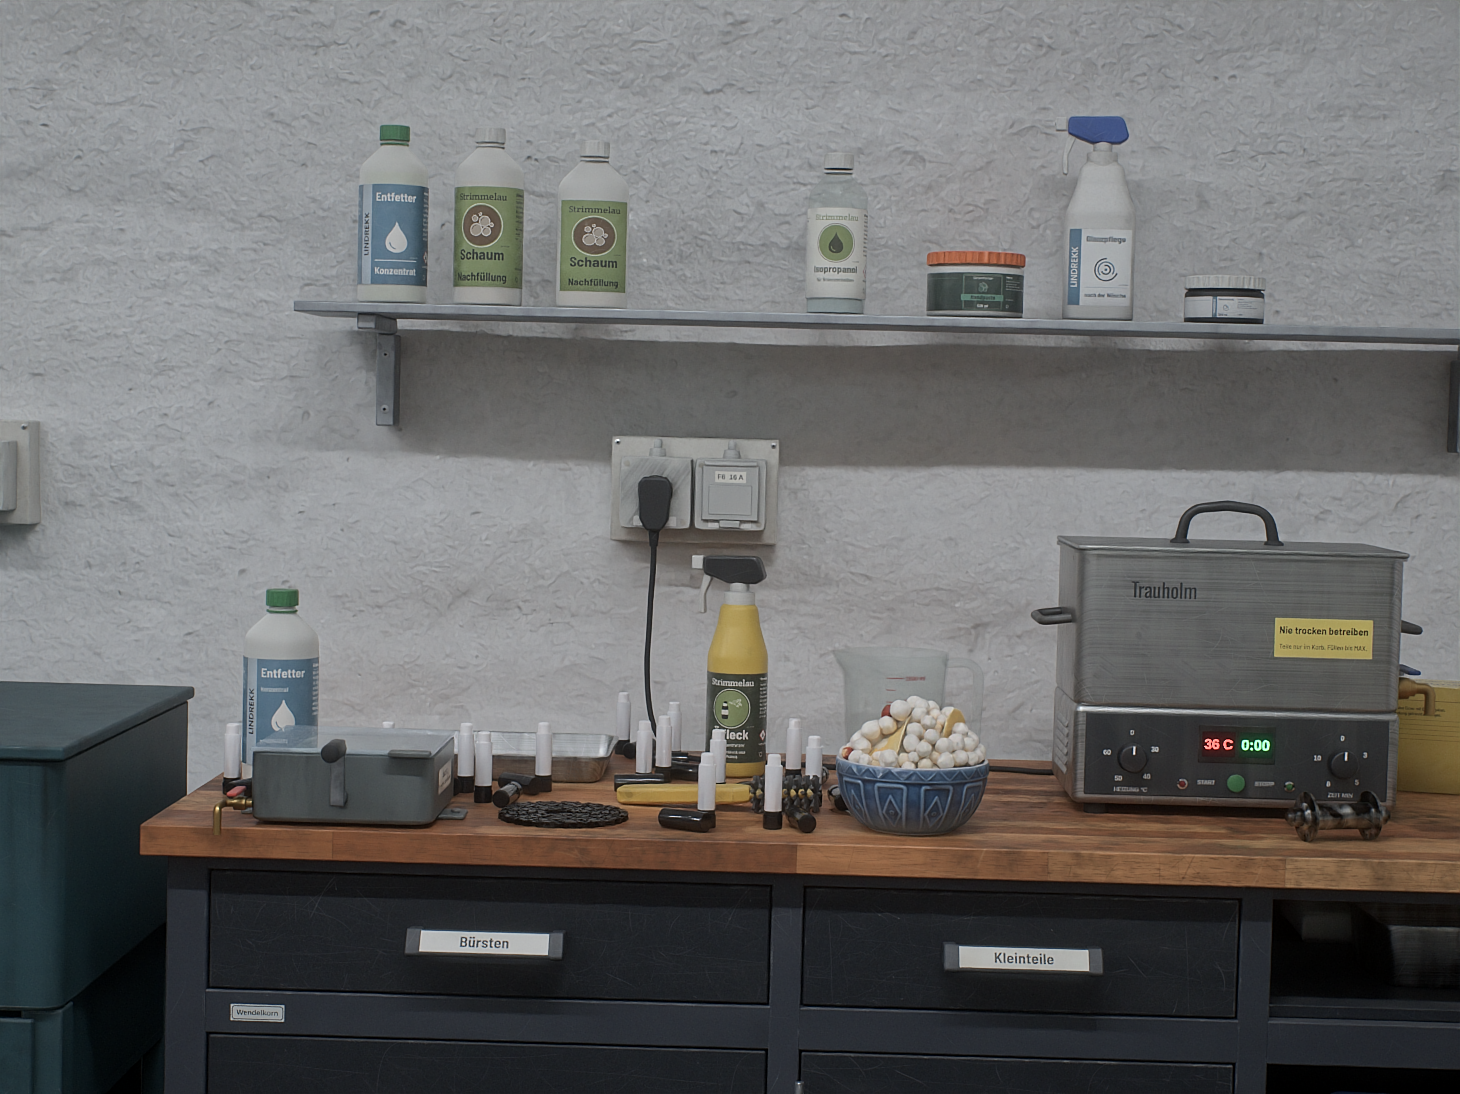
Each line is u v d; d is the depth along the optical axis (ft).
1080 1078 7.863
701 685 9.929
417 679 9.915
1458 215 9.676
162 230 9.844
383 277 9.263
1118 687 8.420
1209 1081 7.855
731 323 9.313
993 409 9.830
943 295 9.240
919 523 9.848
